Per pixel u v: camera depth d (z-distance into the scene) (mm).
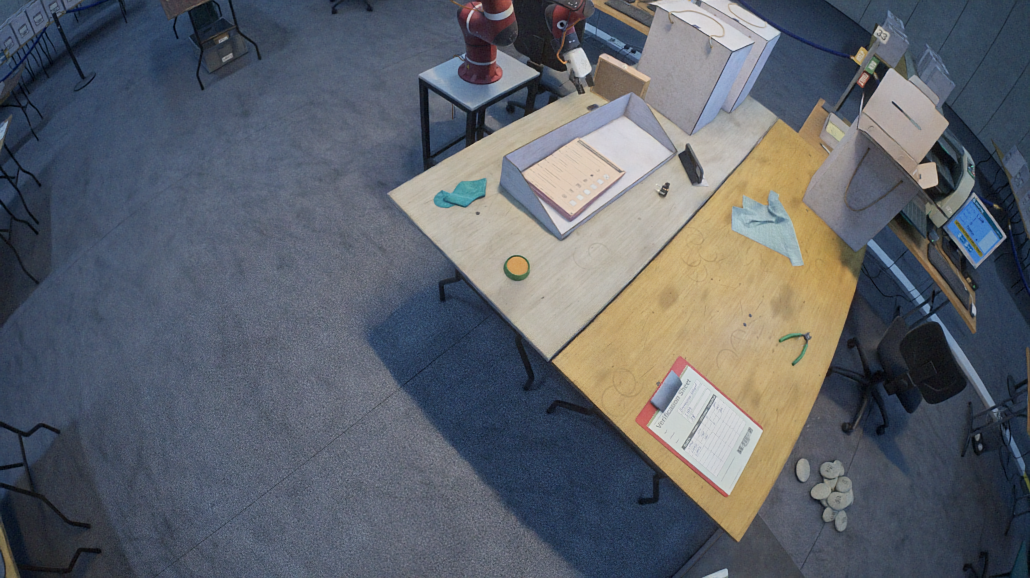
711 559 1229
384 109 2590
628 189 1341
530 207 1238
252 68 2809
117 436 1339
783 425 966
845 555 1348
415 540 1377
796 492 1545
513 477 1546
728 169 1484
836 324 1160
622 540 1435
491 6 1262
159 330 1652
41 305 1557
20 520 889
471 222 1213
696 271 1206
